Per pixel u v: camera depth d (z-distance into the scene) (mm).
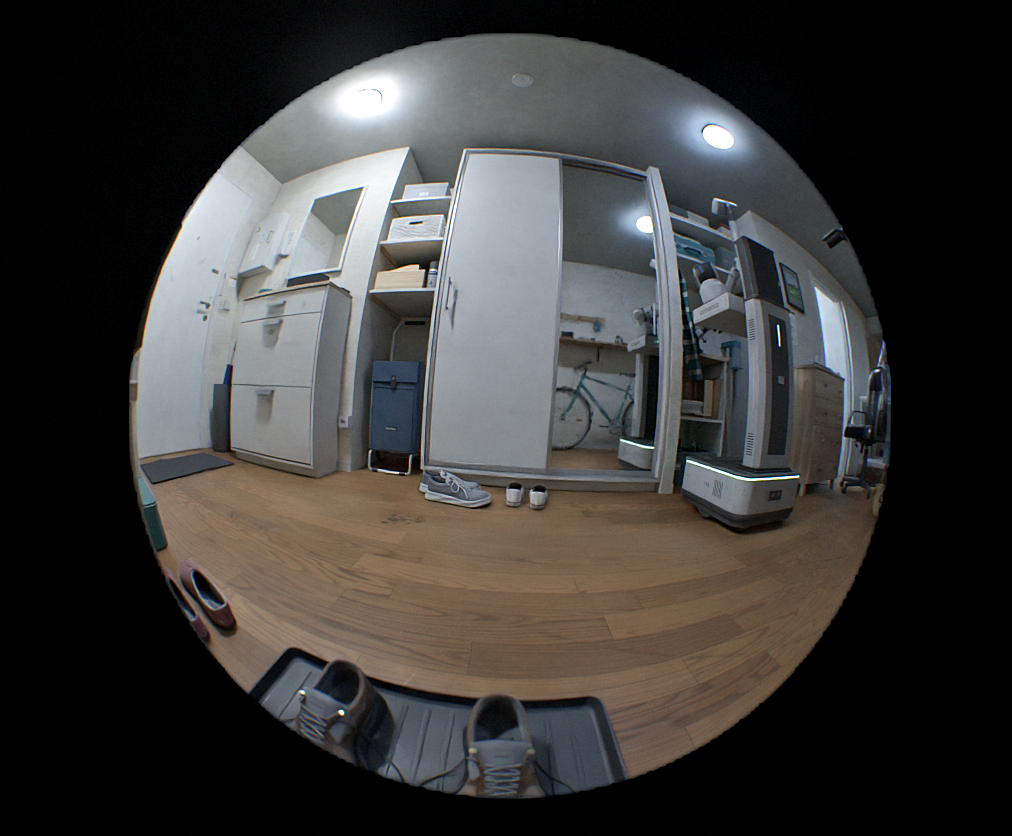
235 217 1142
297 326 1298
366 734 160
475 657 421
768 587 512
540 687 349
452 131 1405
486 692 333
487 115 1247
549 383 1624
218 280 1250
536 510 1308
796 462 1399
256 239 1425
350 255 1563
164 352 825
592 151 1540
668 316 1597
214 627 207
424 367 1779
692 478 1304
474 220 1586
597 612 574
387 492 1347
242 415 1313
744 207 1548
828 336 1940
